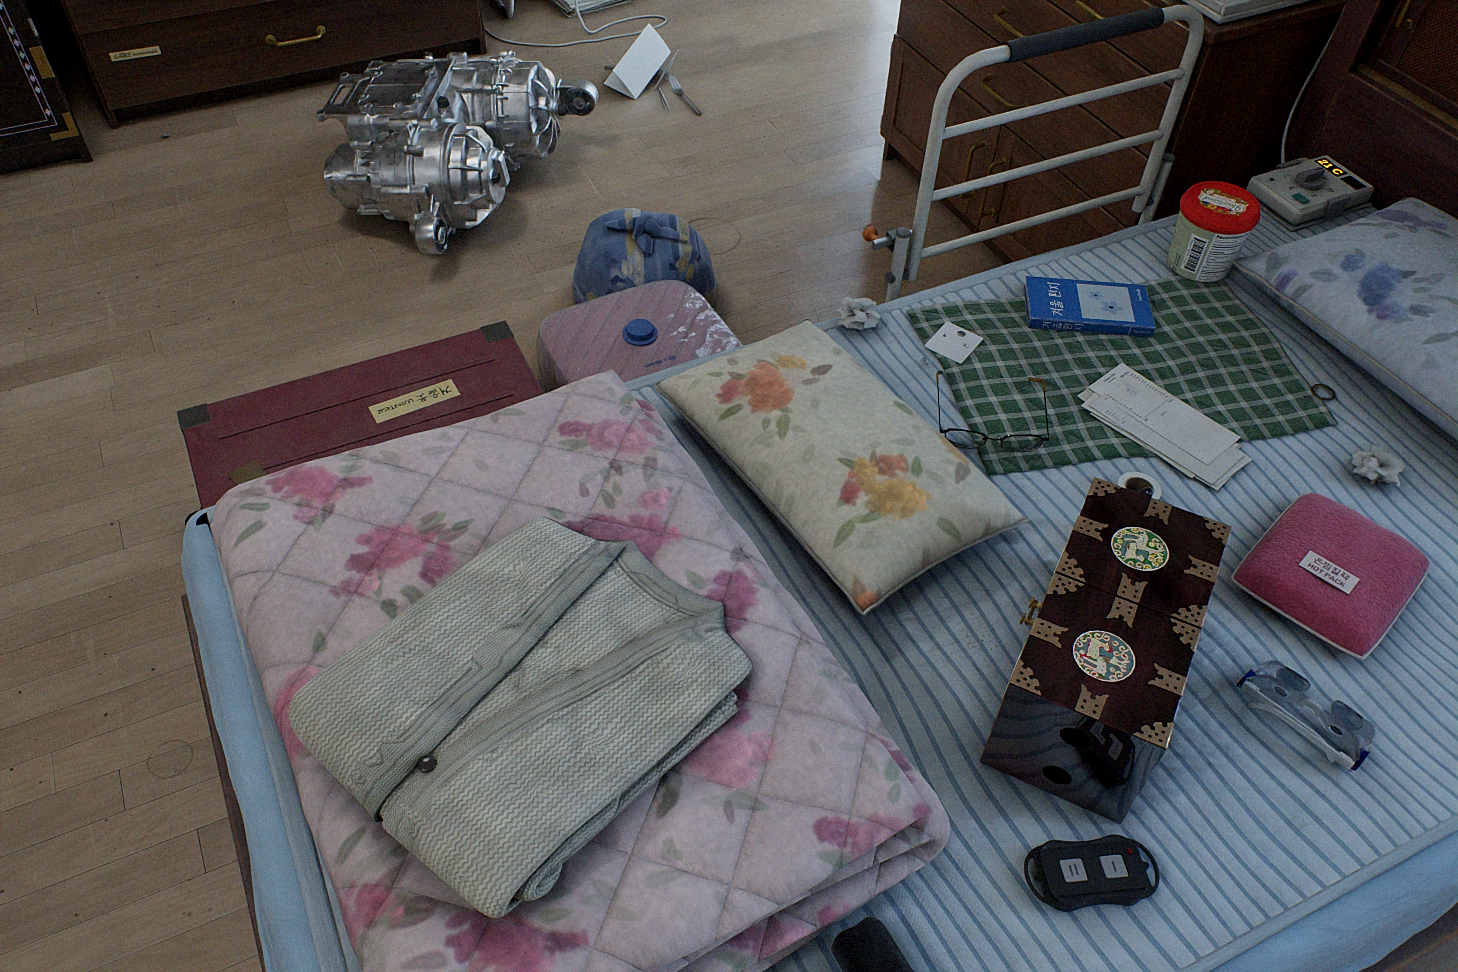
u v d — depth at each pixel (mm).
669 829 972
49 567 2027
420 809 928
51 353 2397
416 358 2064
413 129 2521
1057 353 1642
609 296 2263
